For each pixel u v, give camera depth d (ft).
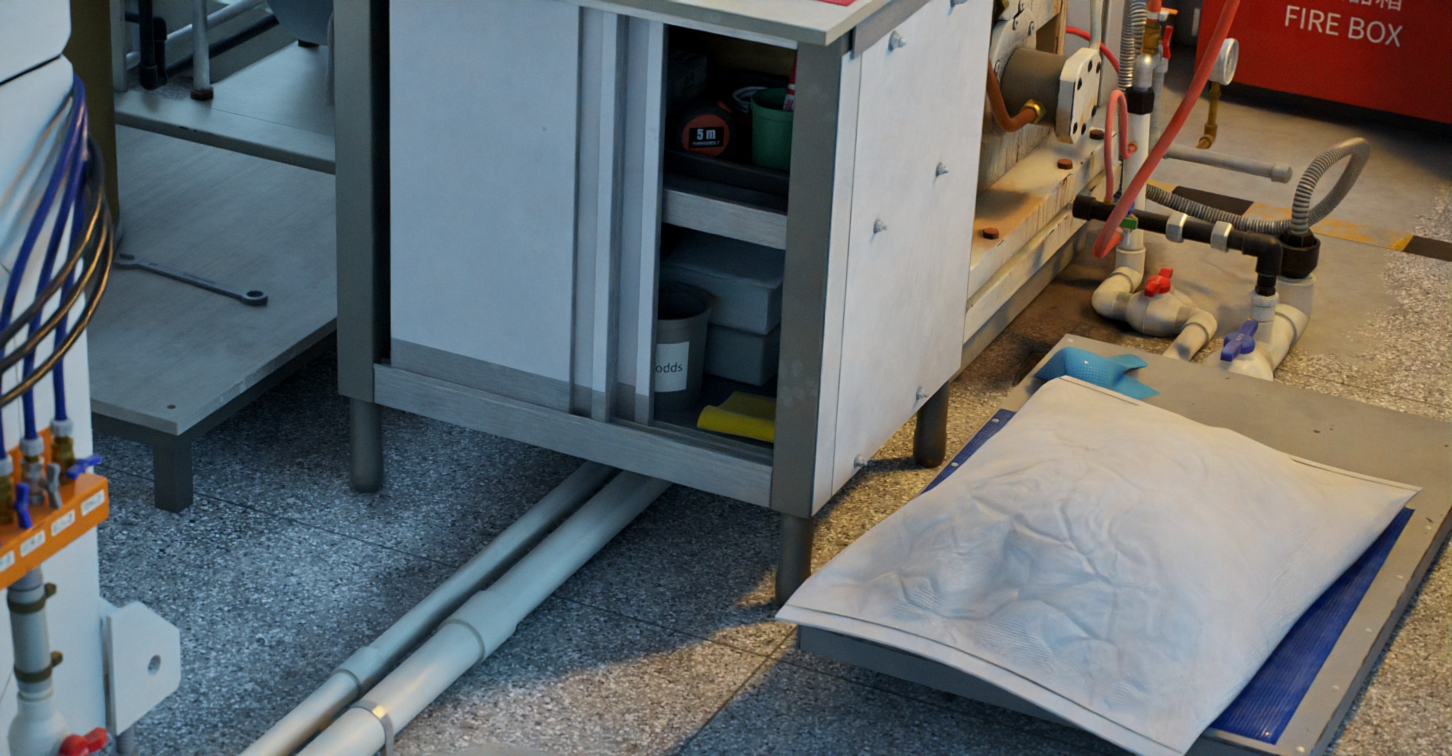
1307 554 10.295
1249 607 9.866
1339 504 10.580
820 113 9.998
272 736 9.715
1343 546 10.442
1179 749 9.330
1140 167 12.201
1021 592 9.774
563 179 10.575
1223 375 12.066
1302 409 11.815
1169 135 12.145
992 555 9.924
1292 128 15.573
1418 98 15.352
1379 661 10.735
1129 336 13.155
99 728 8.525
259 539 11.190
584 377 10.901
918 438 11.899
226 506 11.409
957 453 11.345
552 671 10.434
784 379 10.463
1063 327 13.211
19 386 7.807
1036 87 12.580
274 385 11.742
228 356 11.608
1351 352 13.103
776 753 10.025
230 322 11.887
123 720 9.273
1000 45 12.522
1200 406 11.800
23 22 8.081
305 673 10.354
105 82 12.151
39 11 8.134
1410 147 15.396
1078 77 12.484
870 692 10.399
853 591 10.064
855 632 9.862
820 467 10.599
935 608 9.870
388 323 11.298
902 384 11.210
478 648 10.337
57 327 8.169
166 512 11.347
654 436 10.814
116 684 9.189
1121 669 9.533
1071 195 13.330
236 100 14.010
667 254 11.251
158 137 13.634
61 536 8.194
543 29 10.374
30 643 8.286
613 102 10.361
